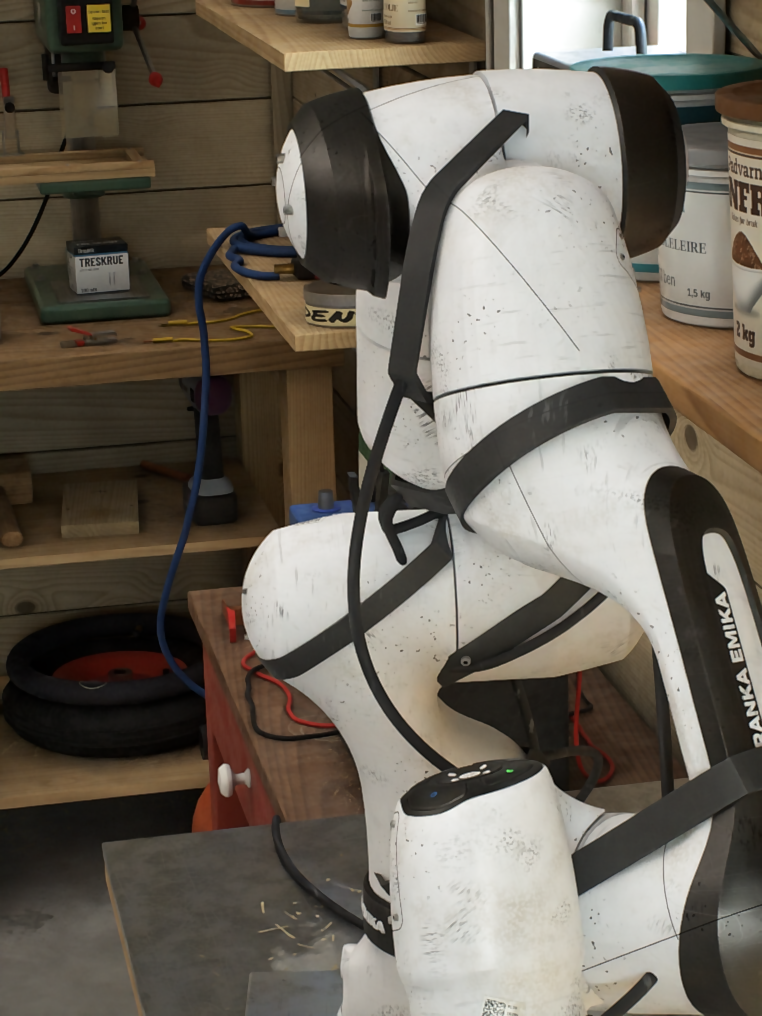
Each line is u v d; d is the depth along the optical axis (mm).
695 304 1673
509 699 2196
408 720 1513
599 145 1273
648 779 2276
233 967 1834
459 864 1110
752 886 1107
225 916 1916
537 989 1110
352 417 3845
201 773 3844
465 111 1269
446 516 1524
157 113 4102
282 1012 1726
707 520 1159
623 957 1148
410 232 1216
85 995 3594
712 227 1648
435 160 1253
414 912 1121
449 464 1209
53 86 3970
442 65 3045
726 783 1120
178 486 4100
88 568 4297
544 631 1501
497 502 1186
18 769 3880
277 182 1298
